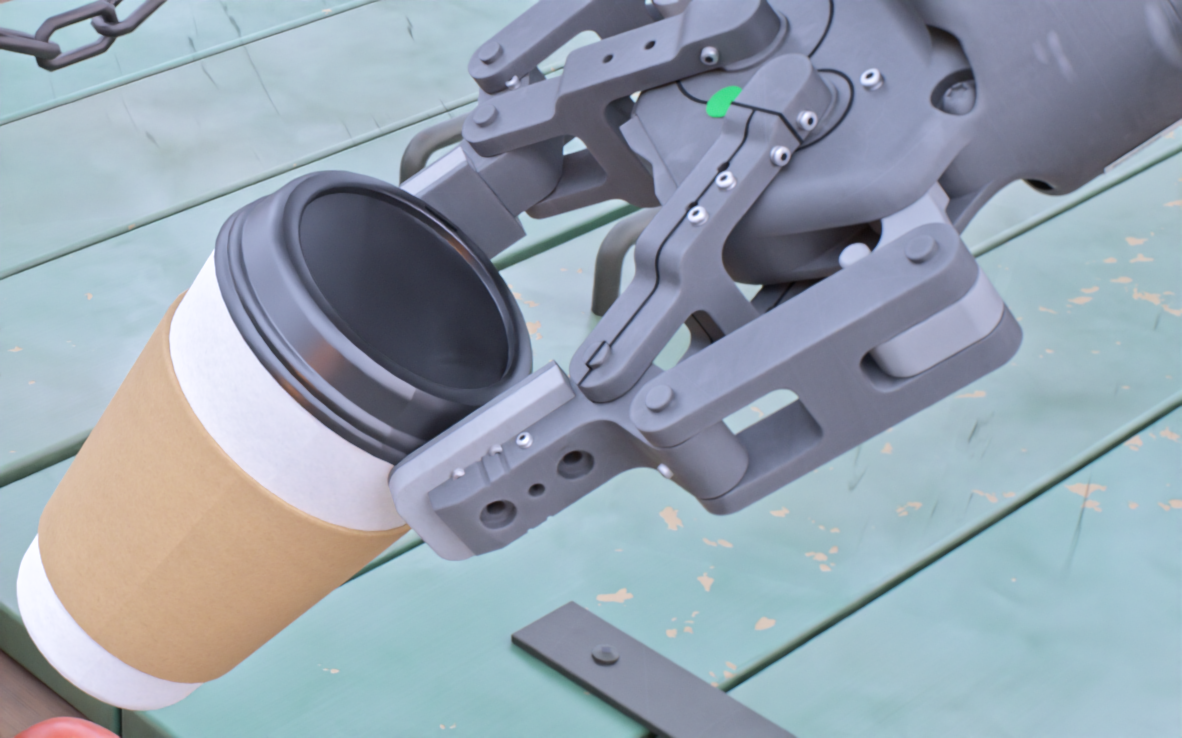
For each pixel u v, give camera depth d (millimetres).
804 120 419
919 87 413
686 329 1062
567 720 828
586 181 485
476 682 846
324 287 440
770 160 419
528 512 427
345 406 430
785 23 446
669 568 905
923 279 382
